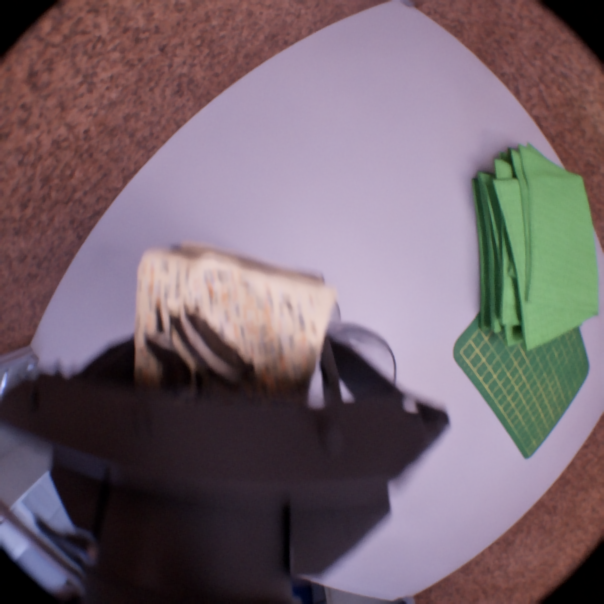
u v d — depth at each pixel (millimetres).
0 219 177
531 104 351
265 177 377
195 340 94
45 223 258
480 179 369
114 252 377
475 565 476
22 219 213
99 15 100
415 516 458
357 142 377
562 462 485
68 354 389
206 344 94
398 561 479
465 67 364
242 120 366
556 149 380
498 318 372
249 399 56
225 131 366
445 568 504
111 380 95
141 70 205
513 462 461
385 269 399
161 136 342
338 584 485
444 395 426
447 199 392
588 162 317
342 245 393
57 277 360
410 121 376
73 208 293
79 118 191
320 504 64
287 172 378
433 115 376
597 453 412
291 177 379
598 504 286
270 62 354
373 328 407
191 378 101
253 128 368
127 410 51
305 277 121
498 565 415
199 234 381
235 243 385
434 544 479
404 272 401
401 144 380
